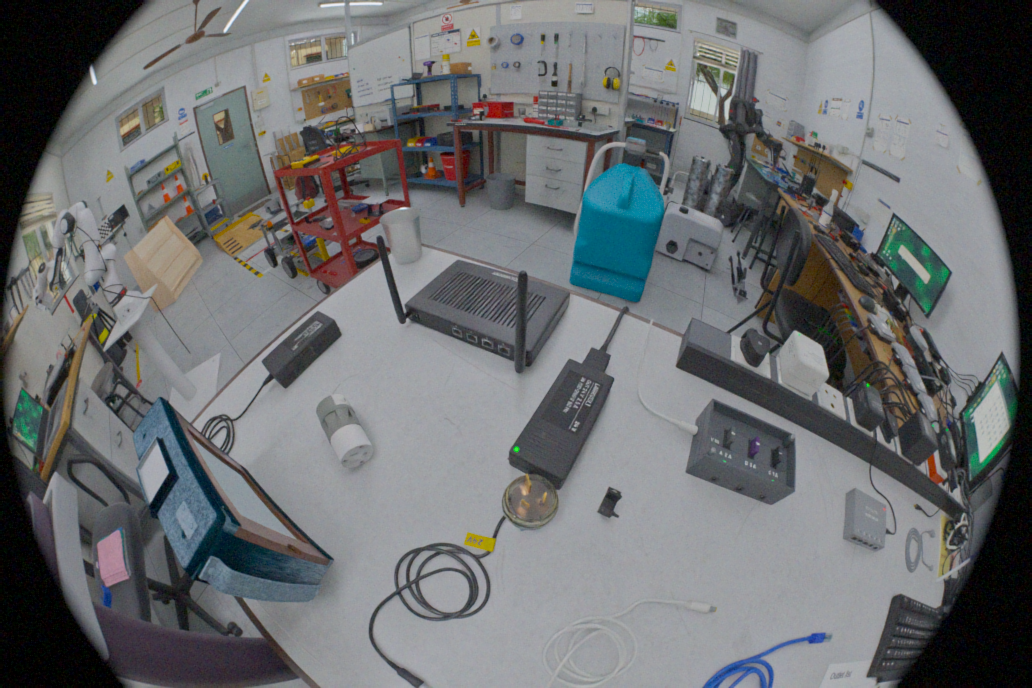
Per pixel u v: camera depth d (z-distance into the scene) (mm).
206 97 1845
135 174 1453
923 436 148
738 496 255
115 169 1055
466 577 216
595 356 354
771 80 1876
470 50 1902
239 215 3317
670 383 357
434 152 2911
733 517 240
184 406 1131
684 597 195
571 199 2027
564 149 1788
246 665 173
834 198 879
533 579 220
